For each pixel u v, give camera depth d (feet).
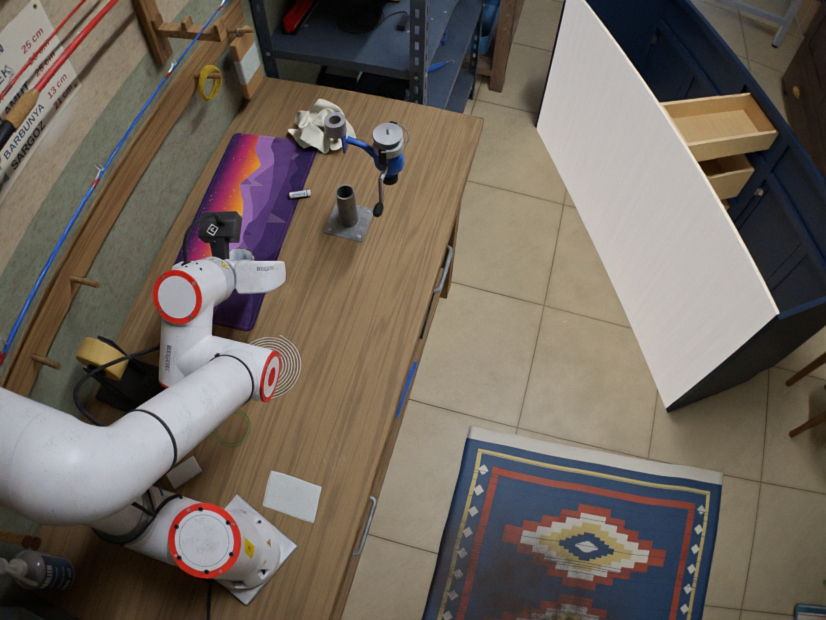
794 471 6.282
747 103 5.901
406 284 4.151
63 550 3.246
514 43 9.512
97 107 3.121
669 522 6.068
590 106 6.783
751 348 4.990
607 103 6.365
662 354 6.539
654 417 6.655
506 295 7.365
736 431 6.549
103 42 2.967
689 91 7.011
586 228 7.822
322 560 3.318
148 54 3.441
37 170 2.768
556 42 7.134
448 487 6.312
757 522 6.024
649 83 7.876
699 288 5.508
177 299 2.721
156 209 4.112
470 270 7.518
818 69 7.715
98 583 3.169
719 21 10.197
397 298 4.102
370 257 4.245
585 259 7.609
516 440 6.531
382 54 4.891
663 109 5.601
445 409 6.712
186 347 2.800
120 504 1.663
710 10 10.356
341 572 3.288
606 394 6.789
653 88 7.817
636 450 6.480
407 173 4.585
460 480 6.329
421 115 4.866
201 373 2.421
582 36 6.435
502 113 8.744
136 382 3.723
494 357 6.998
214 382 2.396
